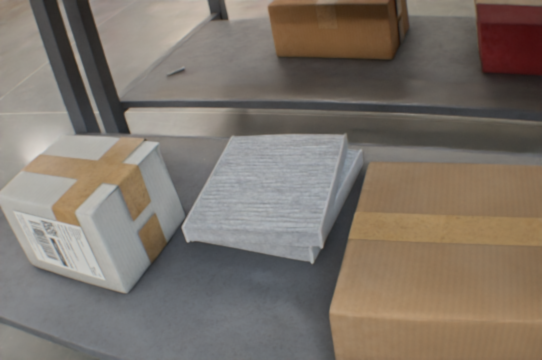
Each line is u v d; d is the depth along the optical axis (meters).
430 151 0.930
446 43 1.284
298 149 0.906
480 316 0.502
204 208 0.824
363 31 1.236
